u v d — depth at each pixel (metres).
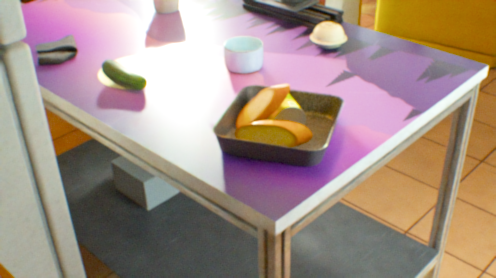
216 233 1.988
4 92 1.003
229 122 1.279
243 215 1.095
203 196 1.200
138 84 1.436
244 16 1.891
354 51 1.642
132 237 1.978
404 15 3.700
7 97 1.013
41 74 1.564
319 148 1.225
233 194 1.102
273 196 1.094
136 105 1.402
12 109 1.040
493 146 2.828
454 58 1.595
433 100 1.394
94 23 1.876
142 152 1.266
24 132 1.070
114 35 1.782
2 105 1.009
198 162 1.194
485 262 2.163
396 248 1.904
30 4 2.063
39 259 1.197
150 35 1.774
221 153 1.220
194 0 2.037
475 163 2.710
